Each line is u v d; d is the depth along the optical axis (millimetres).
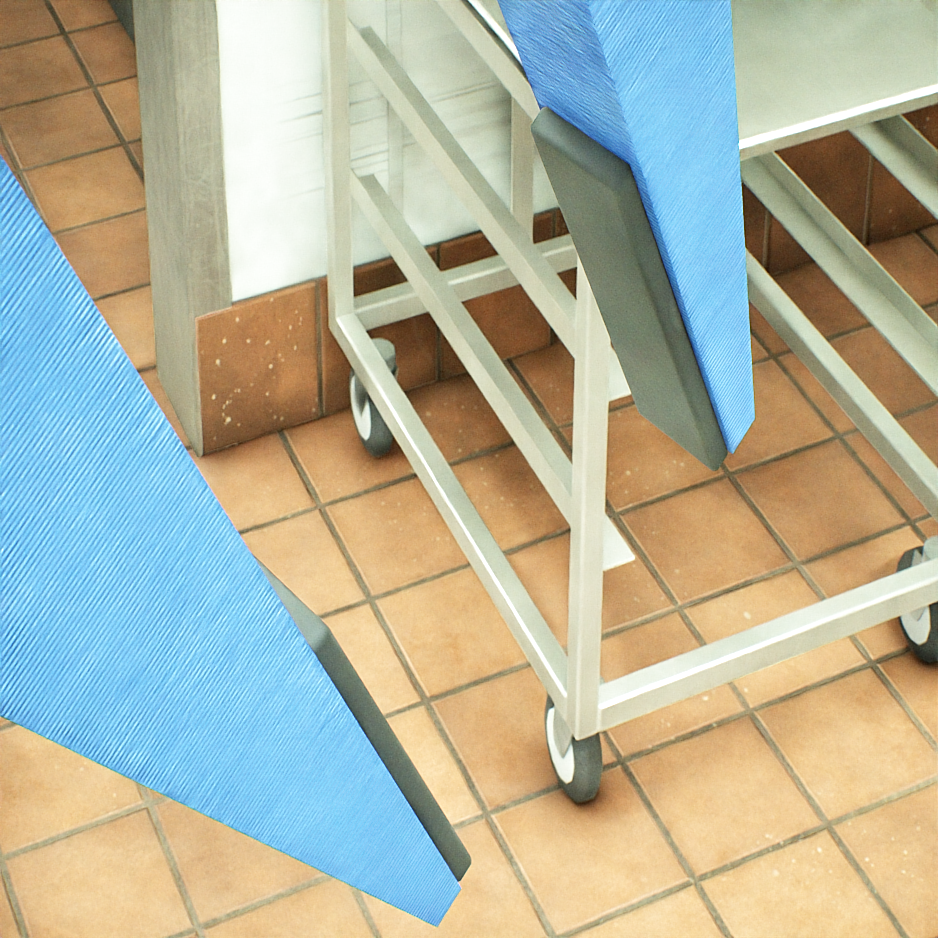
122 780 2352
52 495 130
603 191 165
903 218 3099
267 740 154
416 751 2385
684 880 2254
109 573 136
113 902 2231
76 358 127
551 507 2681
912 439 2779
